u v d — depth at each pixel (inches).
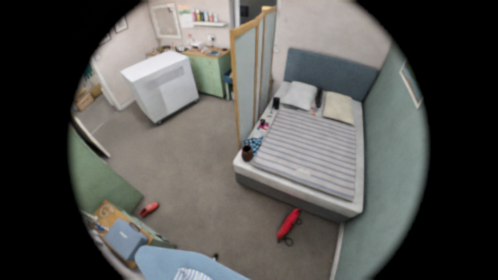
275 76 111.41
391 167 47.23
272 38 77.76
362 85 87.11
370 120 76.52
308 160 62.31
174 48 121.08
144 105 93.19
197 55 104.61
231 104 124.55
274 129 73.03
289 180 60.82
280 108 83.08
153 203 73.16
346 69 85.11
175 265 31.67
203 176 84.99
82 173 45.00
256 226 69.41
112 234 41.87
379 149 59.03
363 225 51.13
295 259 60.84
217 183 82.46
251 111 72.92
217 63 103.46
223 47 110.85
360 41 73.72
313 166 60.57
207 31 105.95
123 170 86.61
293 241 65.29
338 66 85.98
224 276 30.74
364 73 81.93
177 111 119.48
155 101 96.61
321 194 57.16
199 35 110.64
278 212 73.24
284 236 66.66
